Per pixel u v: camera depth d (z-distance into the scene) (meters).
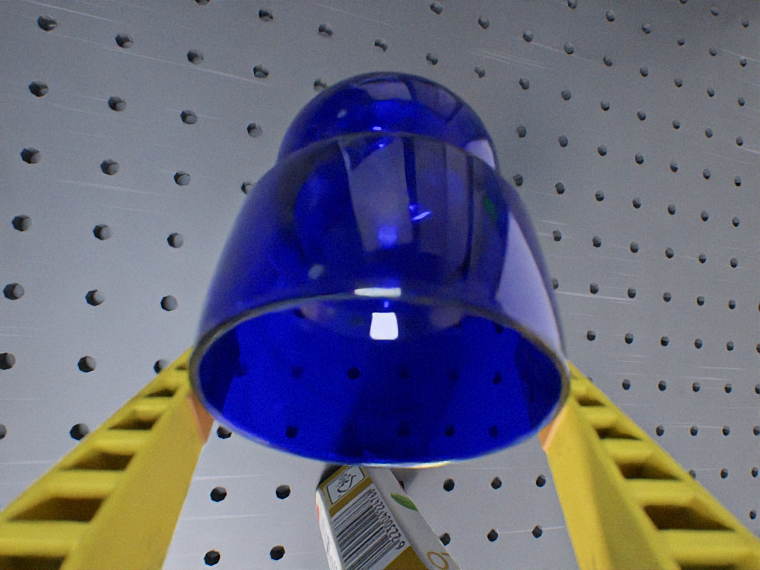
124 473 0.073
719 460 0.481
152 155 0.321
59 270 0.303
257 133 0.355
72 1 0.308
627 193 0.451
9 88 0.296
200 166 0.331
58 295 0.302
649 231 0.459
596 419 0.091
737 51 0.503
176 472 0.088
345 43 0.366
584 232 0.434
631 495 0.072
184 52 0.329
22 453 0.294
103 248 0.311
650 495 0.074
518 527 0.405
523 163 0.415
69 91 0.307
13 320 0.294
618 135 0.449
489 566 0.395
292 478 0.346
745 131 0.504
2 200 0.294
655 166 0.463
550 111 0.425
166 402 0.089
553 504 0.417
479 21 0.413
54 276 0.302
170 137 0.325
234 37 0.340
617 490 0.074
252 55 0.344
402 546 0.219
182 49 0.329
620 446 0.083
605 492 0.077
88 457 0.078
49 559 0.066
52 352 0.301
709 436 0.478
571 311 0.428
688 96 0.479
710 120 0.488
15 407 0.294
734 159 0.498
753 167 0.507
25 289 0.297
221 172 0.335
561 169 0.428
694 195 0.479
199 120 0.331
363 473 0.309
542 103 0.423
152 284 0.320
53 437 0.300
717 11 0.496
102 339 0.309
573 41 0.435
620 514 0.073
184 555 0.322
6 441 0.292
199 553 0.325
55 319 0.301
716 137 0.490
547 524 0.414
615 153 0.448
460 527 0.388
